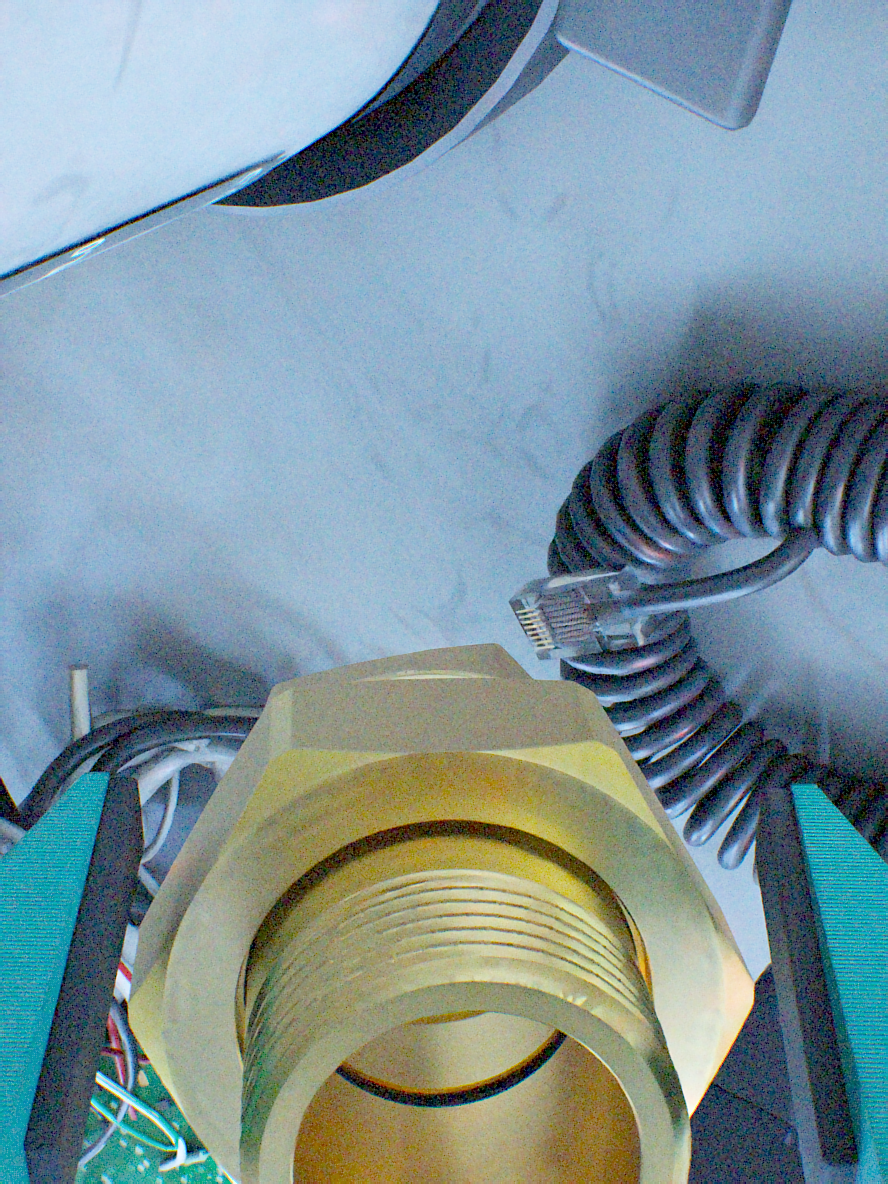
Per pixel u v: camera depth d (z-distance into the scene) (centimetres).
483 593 39.9
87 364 43.2
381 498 40.1
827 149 30.3
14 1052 11.6
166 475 43.7
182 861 14.4
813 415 31.0
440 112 31.4
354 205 36.3
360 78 28.6
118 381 42.9
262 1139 11.8
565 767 13.3
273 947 13.1
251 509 42.6
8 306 43.7
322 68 27.3
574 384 35.6
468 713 13.8
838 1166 11.4
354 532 41.1
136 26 23.5
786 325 32.4
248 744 14.3
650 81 26.5
